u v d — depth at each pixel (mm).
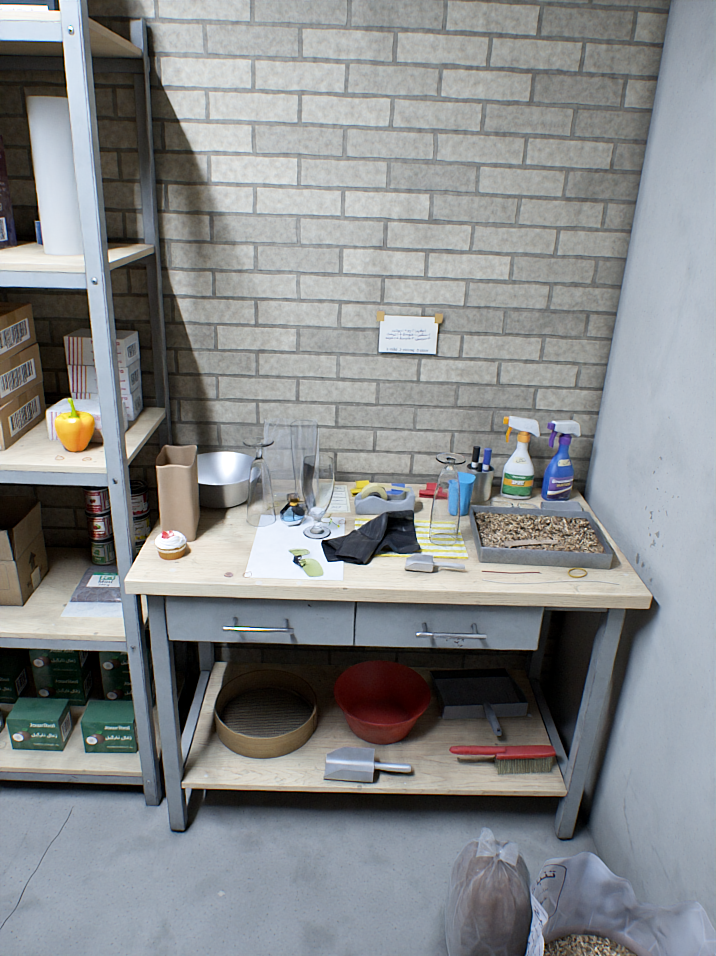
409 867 1758
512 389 1895
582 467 1988
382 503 1779
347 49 1572
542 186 1691
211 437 1943
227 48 1569
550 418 1928
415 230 1730
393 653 2241
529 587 1500
